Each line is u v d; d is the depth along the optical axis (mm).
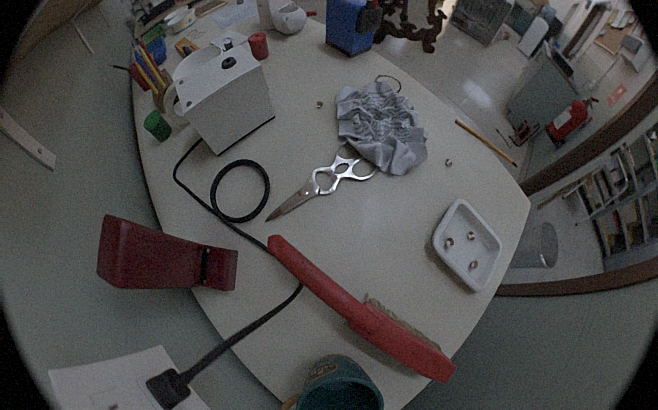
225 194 286
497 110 1459
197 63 369
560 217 1123
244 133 309
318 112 342
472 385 390
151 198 276
